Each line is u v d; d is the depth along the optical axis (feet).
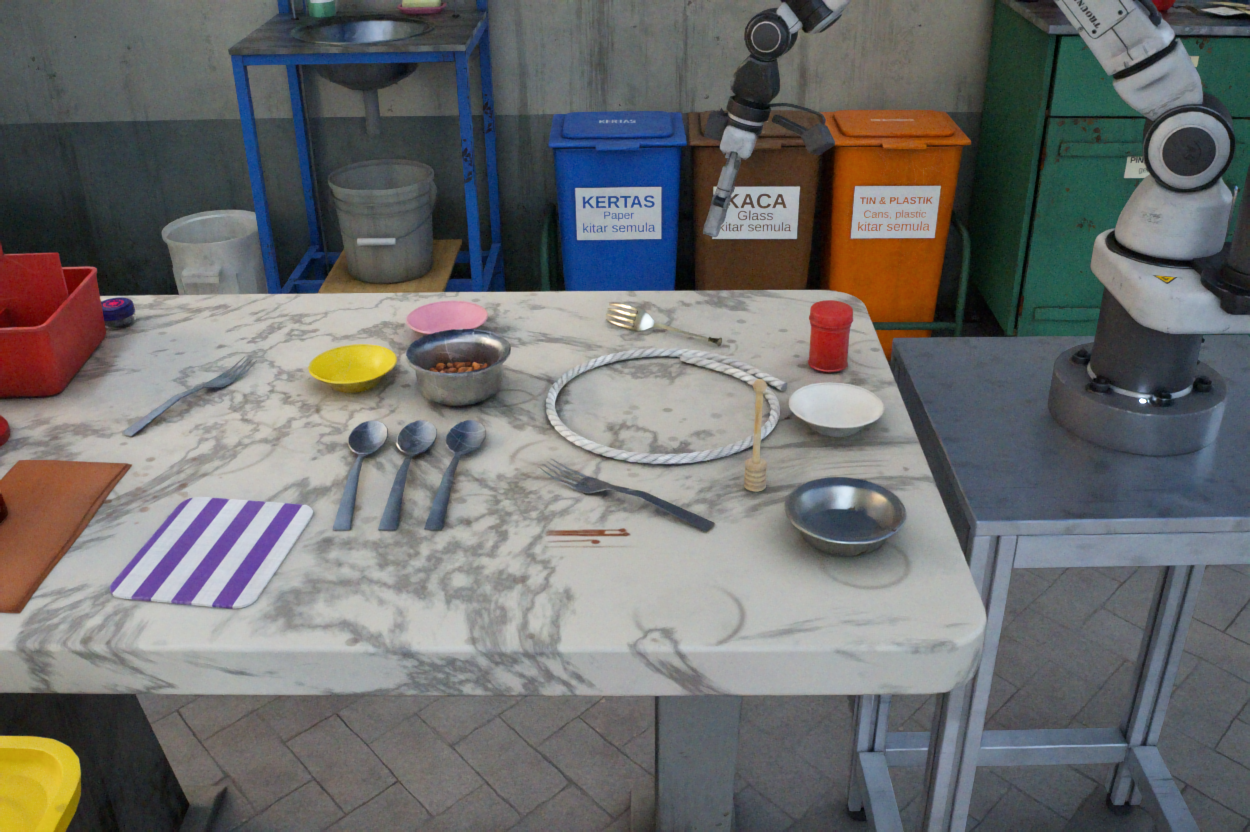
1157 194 3.651
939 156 9.155
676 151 9.186
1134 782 5.663
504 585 3.273
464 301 4.771
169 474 3.794
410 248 9.538
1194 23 8.256
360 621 3.143
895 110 9.684
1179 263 3.698
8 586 3.265
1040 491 3.699
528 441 3.952
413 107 10.110
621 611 3.169
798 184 9.275
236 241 9.611
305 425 4.062
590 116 9.604
